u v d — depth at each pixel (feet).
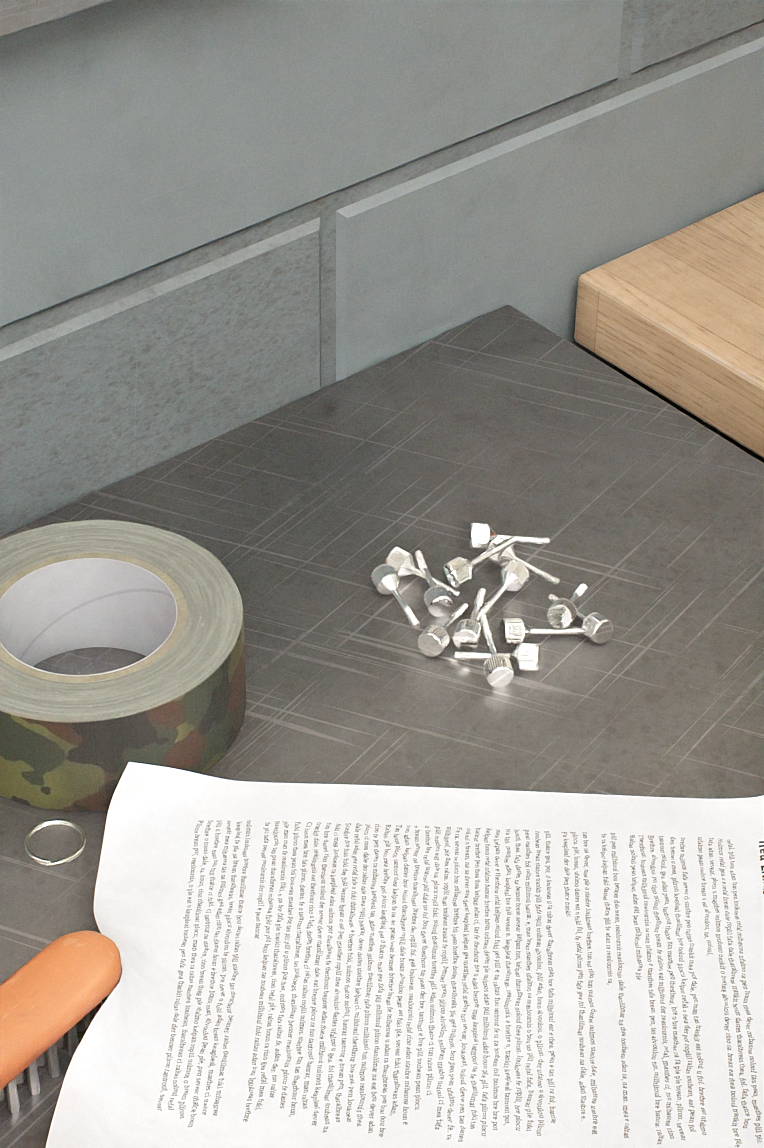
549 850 3.155
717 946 3.025
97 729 3.112
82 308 3.589
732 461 3.852
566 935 3.037
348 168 3.798
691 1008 2.944
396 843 3.162
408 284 4.033
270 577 3.602
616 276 4.292
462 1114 2.811
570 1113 2.814
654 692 3.408
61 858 3.135
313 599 3.563
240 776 3.262
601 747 3.316
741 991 2.967
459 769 3.278
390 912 3.064
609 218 4.307
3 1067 2.717
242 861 3.132
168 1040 2.892
